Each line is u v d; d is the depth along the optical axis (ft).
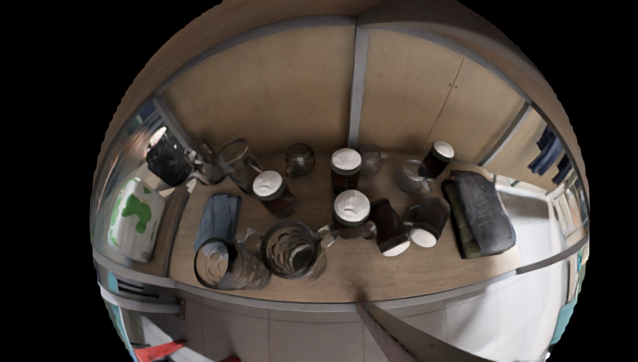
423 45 0.774
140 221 1.299
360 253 1.461
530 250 2.082
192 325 1.566
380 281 1.350
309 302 1.372
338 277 1.367
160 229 1.788
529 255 2.034
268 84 1.209
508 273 1.341
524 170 2.085
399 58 0.974
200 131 1.535
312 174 1.857
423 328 1.712
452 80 1.056
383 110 1.589
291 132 1.869
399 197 1.729
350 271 1.390
